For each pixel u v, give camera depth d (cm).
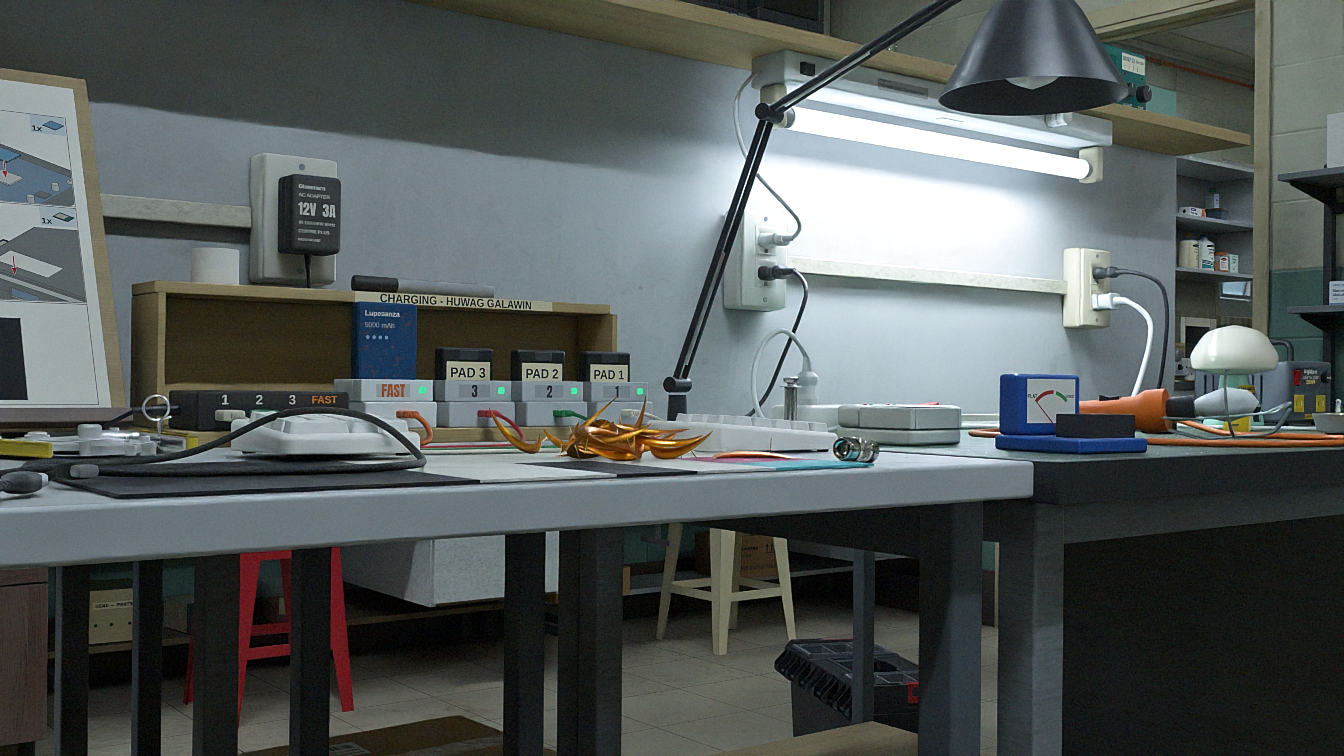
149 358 104.5
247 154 123.3
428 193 134.7
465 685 371.0
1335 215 374.3
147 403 104.7
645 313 151.5
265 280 121.5
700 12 140.1
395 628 422.1
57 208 106.1
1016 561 97.4
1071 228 200.1
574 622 146.9
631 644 431.6
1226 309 722.1
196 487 59.6
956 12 486.3
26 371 98.9
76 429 99.3
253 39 123.7
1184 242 660.2
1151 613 167.4
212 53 121.3
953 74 110.9
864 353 173.1
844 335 170.9
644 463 80.8
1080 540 100.3
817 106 167.8
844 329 170.9
